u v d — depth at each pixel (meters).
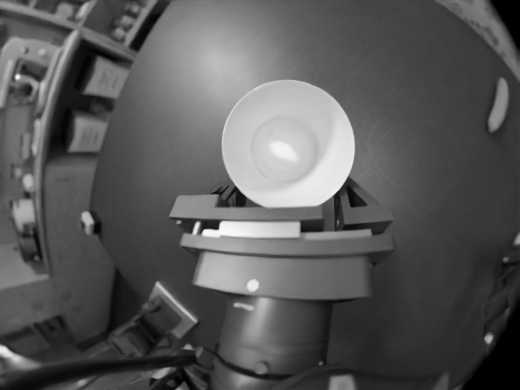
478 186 0.116
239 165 0.133
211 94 0.353
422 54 0.156
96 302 1.760
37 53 0.433
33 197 0.887
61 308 1.168
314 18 0.247
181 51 0.393
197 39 0.370
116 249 0.545
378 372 0.165
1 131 0.611
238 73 0.325
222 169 0.345
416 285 0.175
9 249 0.816
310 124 0.135
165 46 0.421
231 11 0.326
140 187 0.459
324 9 0.234
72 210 0.970
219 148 0.347
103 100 1.108
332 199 0.259
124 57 0.846
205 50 0.359
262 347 0.051
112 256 0.566
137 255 0.484
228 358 0.054
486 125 0.093
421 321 0.150
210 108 0.355
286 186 0.141
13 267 0.736
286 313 0.058
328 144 0.125
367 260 0.057
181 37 0.394
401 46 0.177
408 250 0.193
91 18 0.758
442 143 0.162
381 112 0.216
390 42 0.186
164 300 0.423
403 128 0.199
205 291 0.373
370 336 0.203
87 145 0.968
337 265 0.061
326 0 0.228
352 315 0.229
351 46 0.225
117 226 0.529
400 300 0.187
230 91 0.334
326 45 0.246
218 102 0.346
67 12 0.524
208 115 0.357
